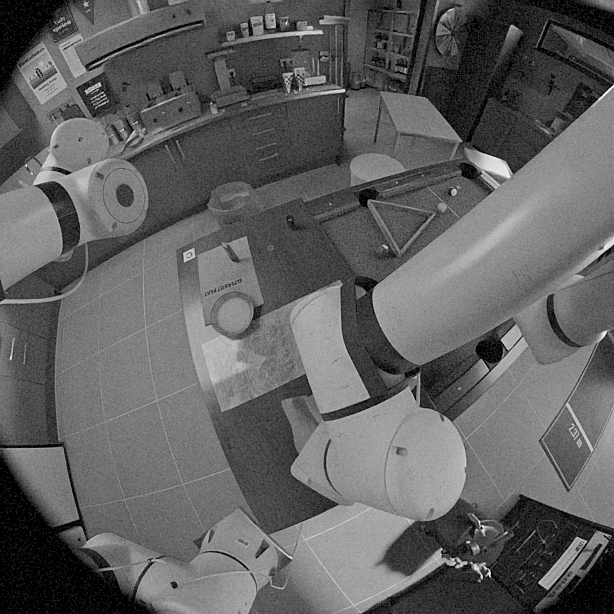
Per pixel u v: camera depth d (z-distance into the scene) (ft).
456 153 9.273
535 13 4.135
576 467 2.903
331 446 0.679
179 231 6.103
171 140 4.169
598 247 0.284
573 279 1.101
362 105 11.757
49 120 2.387
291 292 2.249
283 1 3.685
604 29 2.489
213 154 5.148
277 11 3.876
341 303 0.695
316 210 2.994
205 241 2.539
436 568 2.156
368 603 1.758
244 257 2.424
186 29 2.790
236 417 1.601
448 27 5.762
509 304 0.391
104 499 2.104
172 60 3.620
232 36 3.655
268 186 7.226
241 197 6.289
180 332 4.526
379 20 10.540
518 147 7.502
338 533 2.668
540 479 2.949
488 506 2.813
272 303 2.176
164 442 3.213
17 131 1.600
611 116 0.212
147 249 5.704
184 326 4.611
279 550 0.998
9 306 2.285
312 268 2.405
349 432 0.542
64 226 0.418
